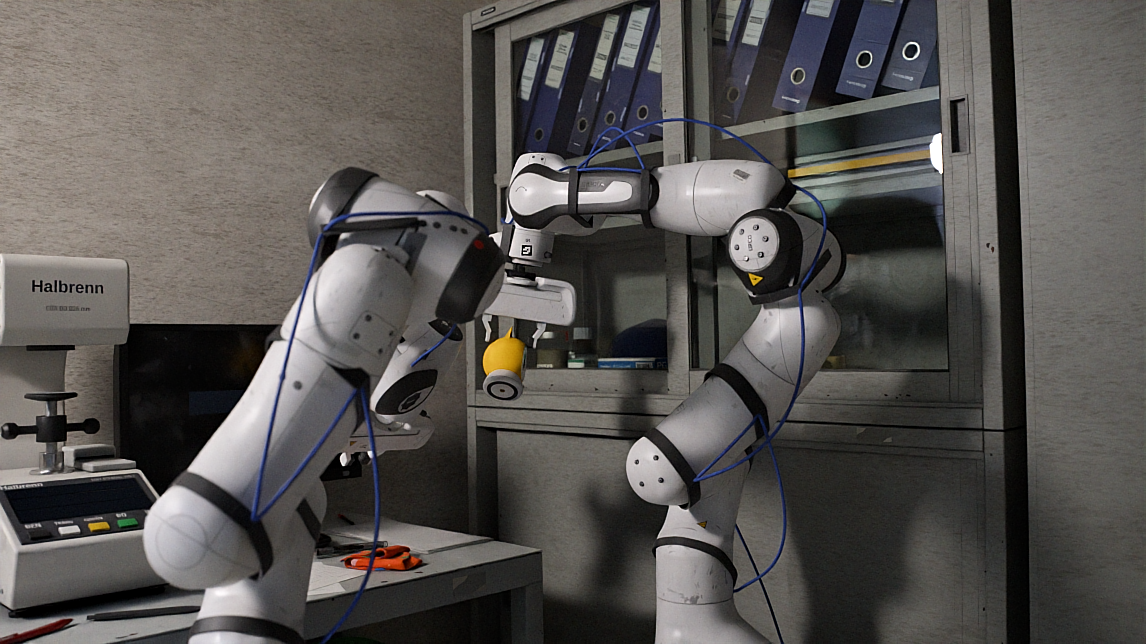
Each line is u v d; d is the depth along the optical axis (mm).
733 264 1268
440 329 1401
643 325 2122
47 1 1665
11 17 1621
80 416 1687
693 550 1342
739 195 1327
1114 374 1223
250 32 1946
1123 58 1217
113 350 1733
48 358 1491
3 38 1612
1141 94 1202
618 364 1965
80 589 1247
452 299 997
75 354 1685
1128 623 1205
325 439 891
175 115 1829
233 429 910
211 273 1873
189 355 1691
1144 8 1199
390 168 2186
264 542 885
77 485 1340
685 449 1291
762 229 1236
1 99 1608
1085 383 1247
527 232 1584
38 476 1356
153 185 1795
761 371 1282
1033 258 1295
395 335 945
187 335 1690
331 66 2082
